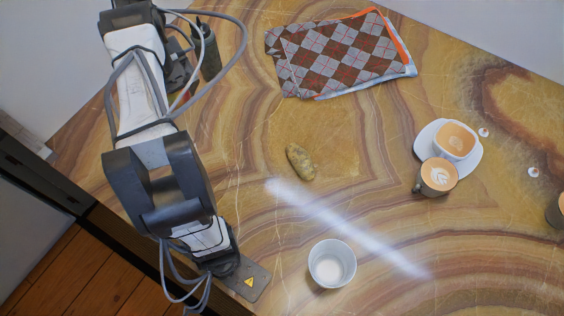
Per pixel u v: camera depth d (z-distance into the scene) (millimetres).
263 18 1101
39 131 886
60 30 805
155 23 498
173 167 387
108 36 462
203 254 639
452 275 771
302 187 861
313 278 721
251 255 792
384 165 884
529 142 910
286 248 798
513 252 790
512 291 755
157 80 436
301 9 1116
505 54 1015
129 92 418
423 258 787
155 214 416
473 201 843
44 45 790
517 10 903
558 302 744
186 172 395
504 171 875
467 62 1023
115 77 421
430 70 1011
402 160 890
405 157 893
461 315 736
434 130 914
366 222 823
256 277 762
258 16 1104
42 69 813
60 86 876
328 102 965
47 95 857
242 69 1015
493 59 1028
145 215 414
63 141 919
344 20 1056
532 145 906
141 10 482
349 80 960
